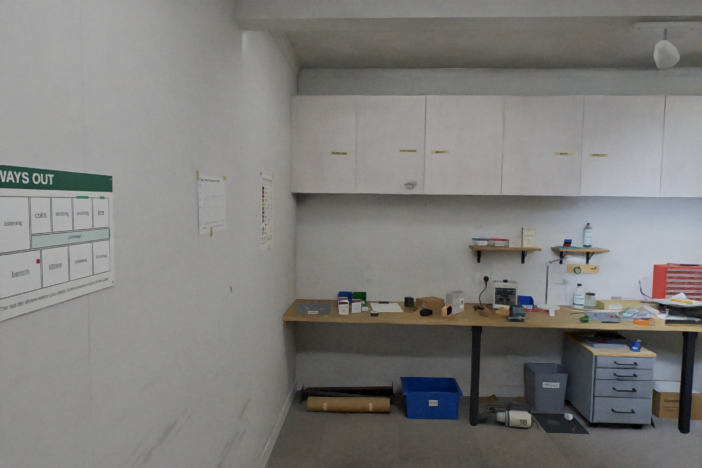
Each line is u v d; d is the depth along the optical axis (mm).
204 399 1721
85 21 984
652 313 3216
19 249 806
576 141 3271
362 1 1981
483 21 2007
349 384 3750
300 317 3162
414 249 3660
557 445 2964
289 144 3338
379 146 3346
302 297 3734
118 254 1125
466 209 3617
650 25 1978
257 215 2457
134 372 1210
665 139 3238
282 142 3086
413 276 3675
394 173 3353
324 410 3360
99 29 1034
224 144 1902
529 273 3625
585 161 3277
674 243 3551
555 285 3621
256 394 2498
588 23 2014
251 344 2378
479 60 3304
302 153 3379
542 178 3300
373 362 3740
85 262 991
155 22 1294
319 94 3616
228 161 1957
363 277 3697
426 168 3339
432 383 3563
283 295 3206
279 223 3031
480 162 3316
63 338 930
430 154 3330
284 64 3110
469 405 3534
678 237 3547
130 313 1186
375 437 3035
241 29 2113
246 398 2300
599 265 3592
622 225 3562
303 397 3548
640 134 3244
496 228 3615
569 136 3271
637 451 2904
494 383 3699
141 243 1236
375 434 3075
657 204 3538
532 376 3455
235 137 2049
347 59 3319
